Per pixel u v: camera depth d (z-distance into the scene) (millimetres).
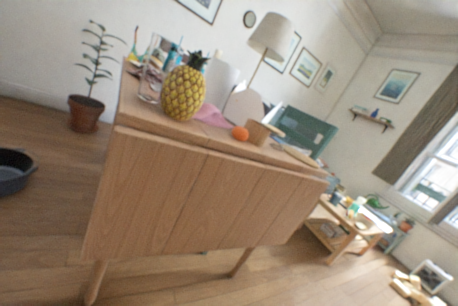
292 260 1390
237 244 711
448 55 2283
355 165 2906
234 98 742
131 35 1712
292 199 713
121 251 486
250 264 1177
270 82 2578
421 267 1982
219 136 513
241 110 745
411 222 2166
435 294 1922
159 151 392
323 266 1492
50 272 690
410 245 2230
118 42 1698
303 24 2352
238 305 911
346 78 3152
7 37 1397
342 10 2478
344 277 1486
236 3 1932
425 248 2124
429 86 2376
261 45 1689
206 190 503
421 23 2278
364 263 1828
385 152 2626
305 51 2545
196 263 1014
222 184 516
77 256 779
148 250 526
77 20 1514
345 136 3114
